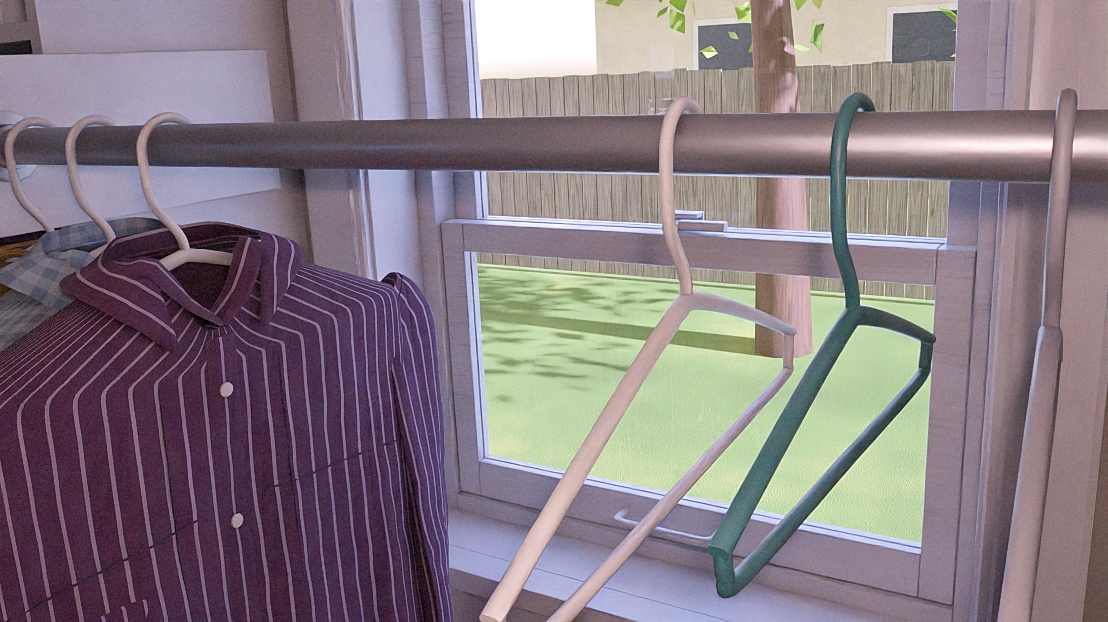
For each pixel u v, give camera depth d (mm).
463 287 1208
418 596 999
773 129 469
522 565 387
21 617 656
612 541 1167
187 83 1014
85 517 688
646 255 1060
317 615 876
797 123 464
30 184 880
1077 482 772
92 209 781
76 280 679
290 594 848
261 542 820
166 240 776
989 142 416
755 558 406
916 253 906
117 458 698
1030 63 726
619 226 1109
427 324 980
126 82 953
